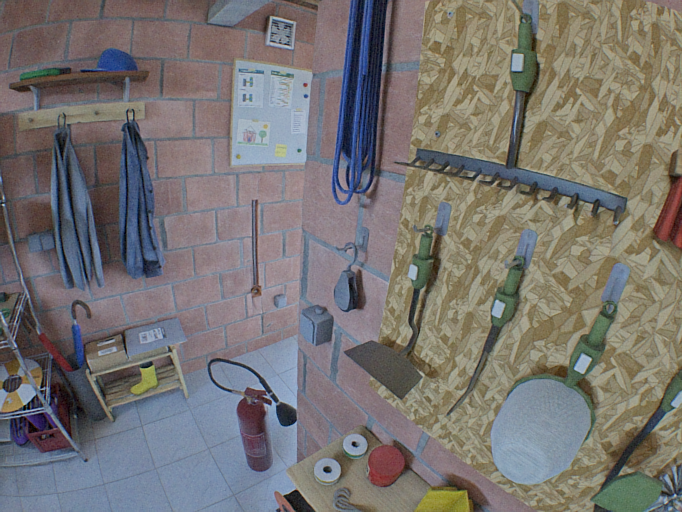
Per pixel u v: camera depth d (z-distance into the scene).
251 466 1.259
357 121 0.483
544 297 0.347
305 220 0.786
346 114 0.510
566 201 0.309
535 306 0.358
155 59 1.145
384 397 0.632
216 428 1.481
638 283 0.250
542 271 0.346
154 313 1.567
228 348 1.995
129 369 1.541
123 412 1.417
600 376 0.290
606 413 0.279
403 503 0.534
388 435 0.674
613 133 0.249
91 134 1.080
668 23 0.144
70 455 1.019
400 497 0.549
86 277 1.189
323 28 0.603
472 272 0.428
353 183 0.519
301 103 1.726
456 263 0.448
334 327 0.769
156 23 1.071
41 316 1.116
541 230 0.340
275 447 1.430
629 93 0.221
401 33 0.459
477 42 0.348
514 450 0.252
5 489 0.529
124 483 1.013
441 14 0.375
